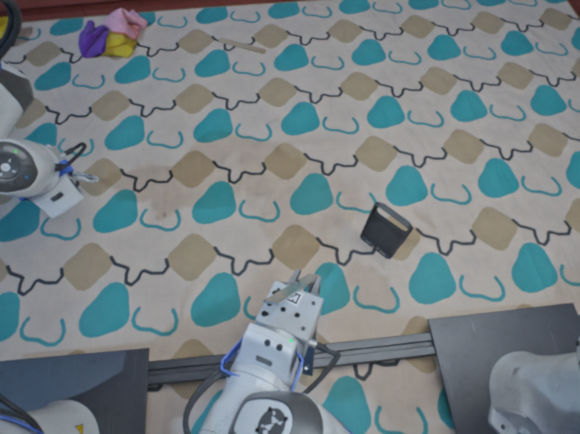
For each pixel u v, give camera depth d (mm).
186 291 783
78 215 863
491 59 1085
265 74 1058
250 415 393
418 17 1168
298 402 385
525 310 718
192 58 1088
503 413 614
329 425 377
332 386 702
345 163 924
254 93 1027
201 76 1056
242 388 449
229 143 952
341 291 783
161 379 671
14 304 771
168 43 1117
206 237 838
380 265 807
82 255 819
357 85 1039
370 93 1026
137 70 1068
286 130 970
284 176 908
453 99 1016
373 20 1161
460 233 840
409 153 937
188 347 734
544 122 981
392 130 969
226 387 466
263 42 1117
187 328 750
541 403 543
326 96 1021
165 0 1252
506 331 700
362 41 1118
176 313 763
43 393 655
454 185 896
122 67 1074
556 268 803
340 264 809
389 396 694
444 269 803
